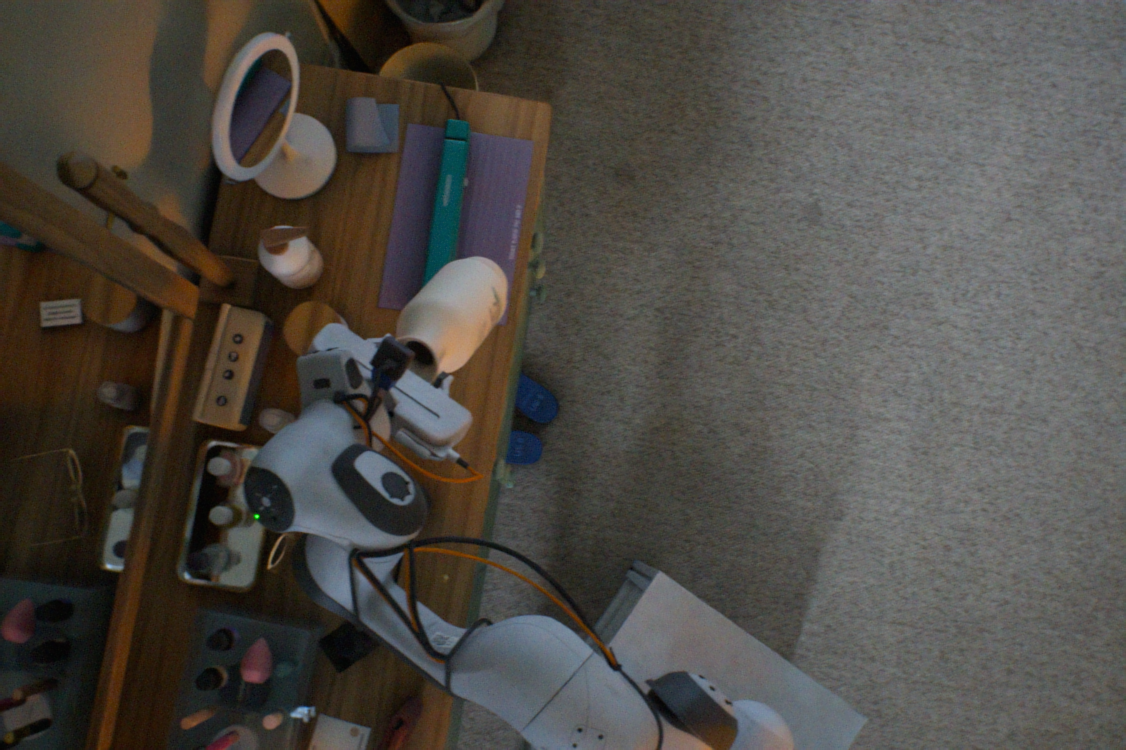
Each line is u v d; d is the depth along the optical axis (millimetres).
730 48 2835
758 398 2754
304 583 1393
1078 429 2744
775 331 2769
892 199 2798
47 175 1432
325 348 1484
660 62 2832
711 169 2807
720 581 2714
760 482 2736
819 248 2787
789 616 2706
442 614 1900
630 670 2036
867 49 2833
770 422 2749
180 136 1838
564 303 2777
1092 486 2732
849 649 2698
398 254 1952
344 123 1978
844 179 2803
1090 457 2738
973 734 2679
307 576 1388
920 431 2745
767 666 2036
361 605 1395
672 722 1350
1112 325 2767
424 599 1902
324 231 1960
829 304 2775
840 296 2776
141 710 1887
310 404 1415
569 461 2742
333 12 2536
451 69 2665
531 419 2752
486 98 1981
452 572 1906
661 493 2734
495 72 2831
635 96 2824
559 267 2786
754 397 2754
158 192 1787
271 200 1966
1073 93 2821
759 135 2814
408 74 2676
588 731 1284
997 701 2686
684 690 1371
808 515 2728
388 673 1891
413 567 1330
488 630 1358
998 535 2722
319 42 2541
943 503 2729
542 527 2728
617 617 2560
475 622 1368
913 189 2800
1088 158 2806
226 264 1935
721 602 2710
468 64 2565
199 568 1800
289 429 1355
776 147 2811
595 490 2735
